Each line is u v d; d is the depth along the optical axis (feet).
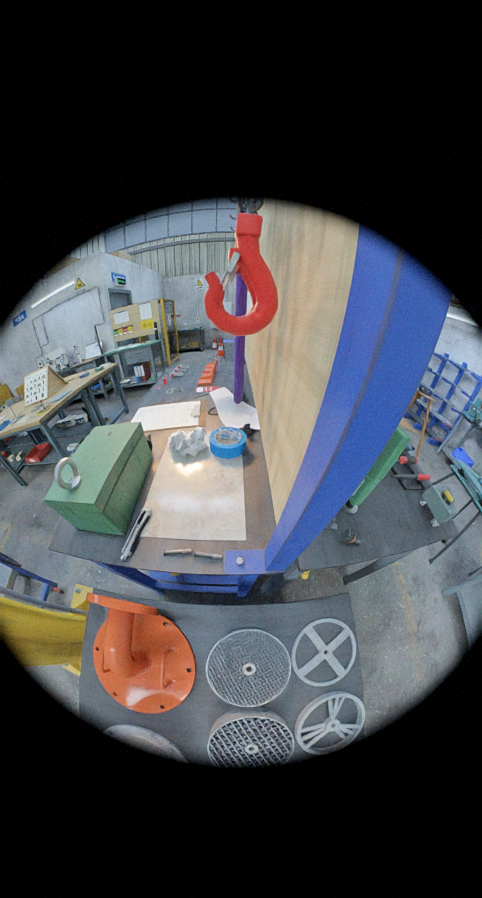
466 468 2.704
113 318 6.838
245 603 3.059
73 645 1.294
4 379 6.909
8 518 3.511
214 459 1.741
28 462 4.322
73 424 5.864
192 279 11.924
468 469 2.689
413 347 0.167
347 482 0.420
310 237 0.244
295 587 3.258
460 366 4.444
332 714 0.661
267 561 1.040
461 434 6.077
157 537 1.205
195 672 0.997
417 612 2.525
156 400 2.654
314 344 0.421
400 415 0.266
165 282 11.760
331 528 1.275
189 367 3.941
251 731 0.581
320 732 0.582
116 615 0.873
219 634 1.242
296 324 0.524
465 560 3.067
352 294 0.191
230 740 0.527
